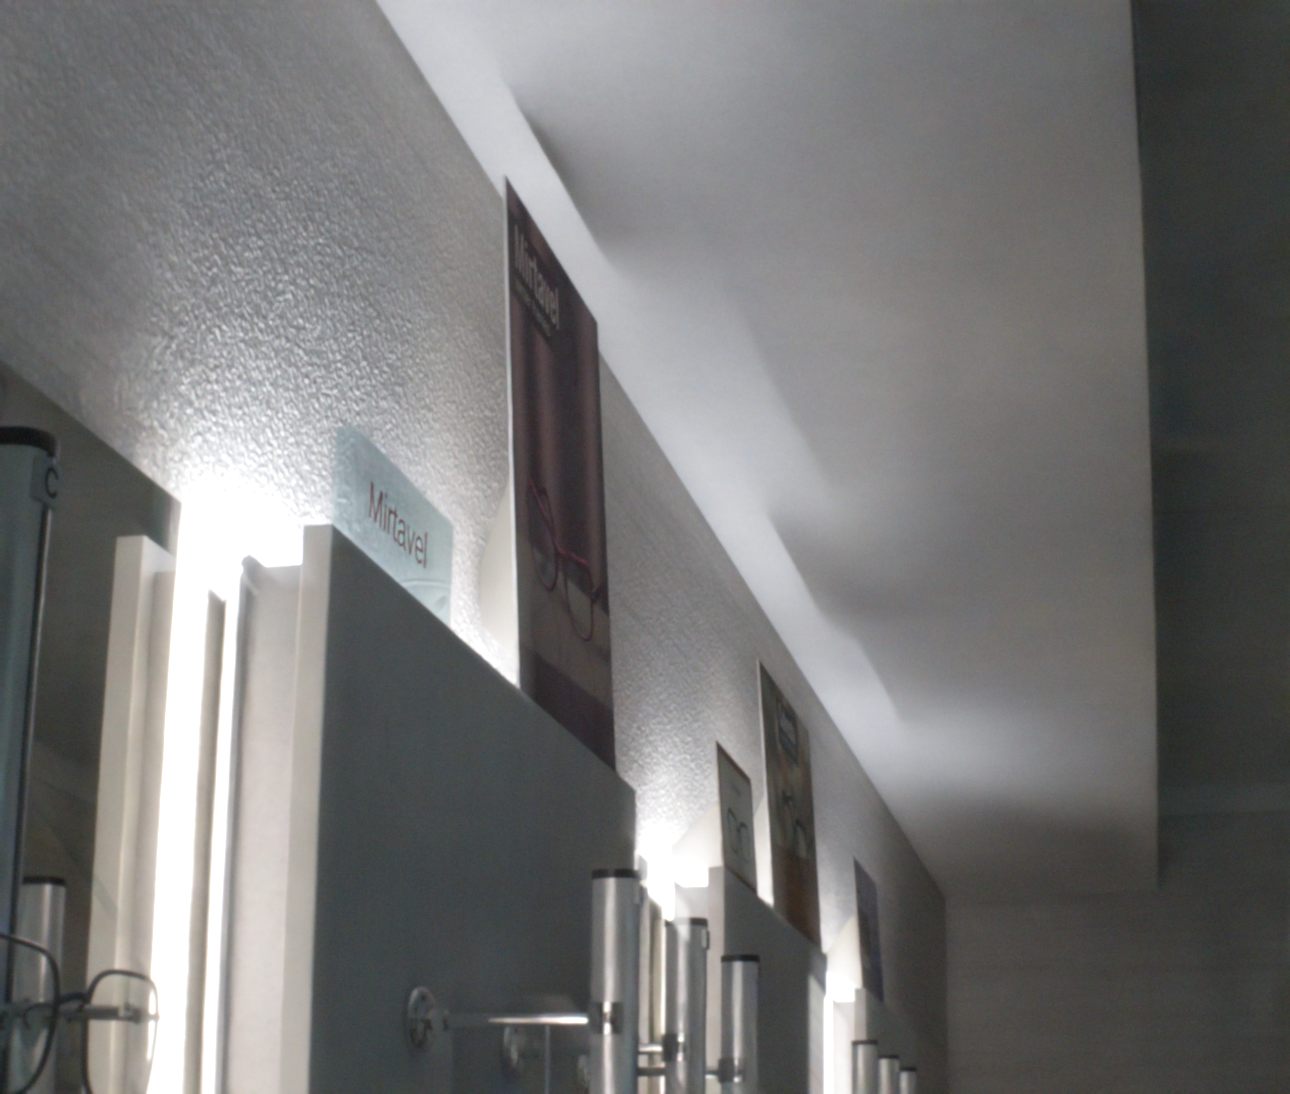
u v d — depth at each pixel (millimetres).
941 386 2508
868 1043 2549
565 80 1860
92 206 1229
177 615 1317
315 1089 1237
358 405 1653
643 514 2593
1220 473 3597
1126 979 5943
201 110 1387
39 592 656
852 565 3159
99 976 628
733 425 2635
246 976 1273
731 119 1922
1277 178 2597
